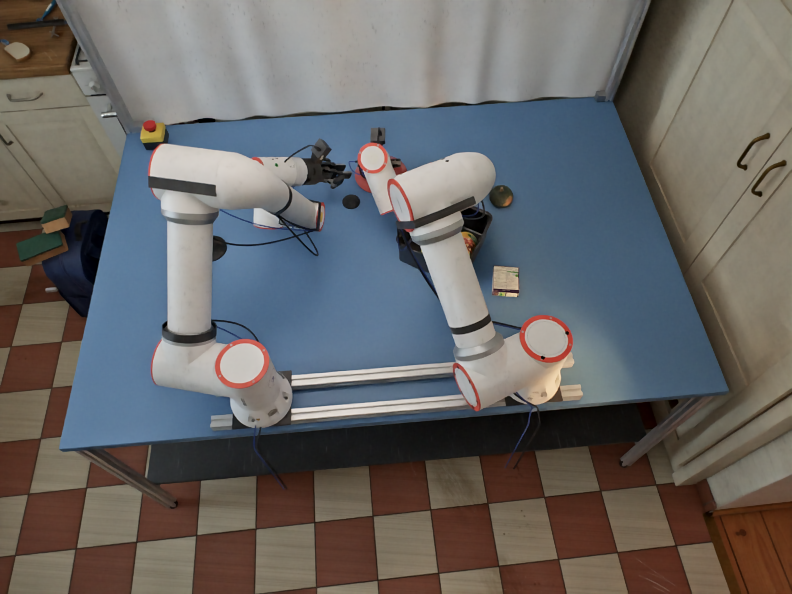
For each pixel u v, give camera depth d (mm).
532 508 2072
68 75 2048
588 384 1508
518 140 1962
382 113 2034
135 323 1612
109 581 1961
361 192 1849
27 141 2275
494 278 1645
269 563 1986
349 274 1690
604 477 2125
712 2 1636
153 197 1846
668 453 2153
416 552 2000
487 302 1637
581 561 1981
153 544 2020
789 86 1355
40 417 2260
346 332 1592
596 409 2021
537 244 1739
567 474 2131
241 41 1785
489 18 1787
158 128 1929
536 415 2012
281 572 1971
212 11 1694
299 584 1952
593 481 2118
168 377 1292
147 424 1463
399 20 1766
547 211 1804
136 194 1853
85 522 2059
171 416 1473
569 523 2044
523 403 1445
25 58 1995
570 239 1748
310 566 1980
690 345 1563
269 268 1703
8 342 2429
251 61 1844
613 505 2074
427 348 1565
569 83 2017
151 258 1724
